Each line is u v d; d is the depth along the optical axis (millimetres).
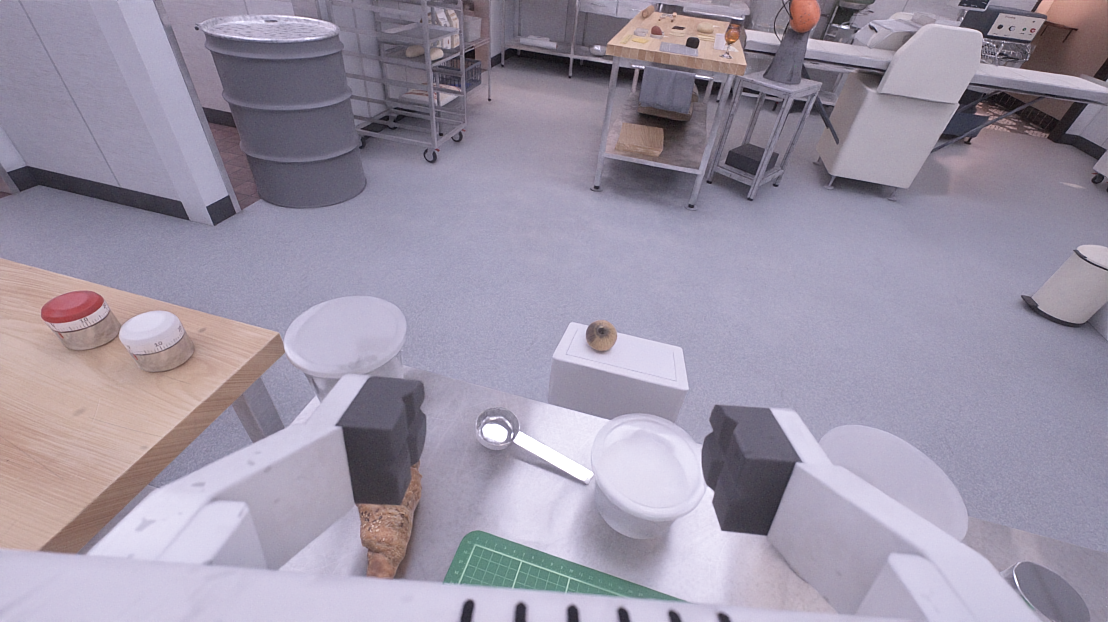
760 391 1914
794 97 2917
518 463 552
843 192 3619
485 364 1890
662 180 3480
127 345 572
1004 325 2435
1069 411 1988
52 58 2085
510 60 5984
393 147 3497
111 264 2159
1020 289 2733
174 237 2366
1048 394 2058
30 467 496
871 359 2131
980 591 56
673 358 1159
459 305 2160
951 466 1712
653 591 455
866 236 3077
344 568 449
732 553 493
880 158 3401
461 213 2822
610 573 467
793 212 3259
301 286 2161
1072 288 2401
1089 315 2431
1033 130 5660
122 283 2066
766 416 87
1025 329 2425
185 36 3167
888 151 3362
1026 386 2086
